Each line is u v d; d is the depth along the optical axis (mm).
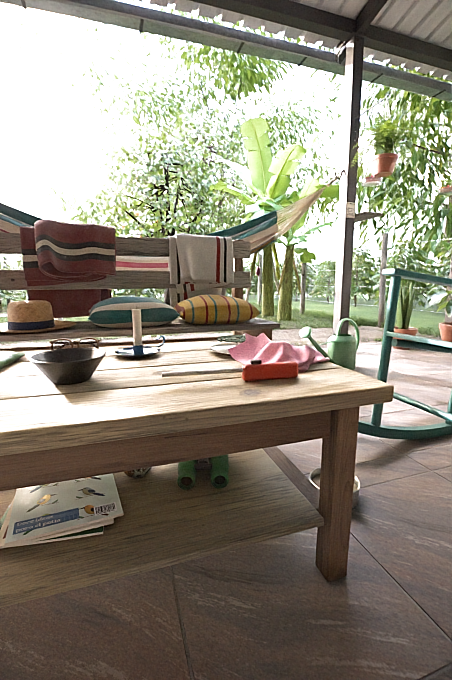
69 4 2248
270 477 816
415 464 1144
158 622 609
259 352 767
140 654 554
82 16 2353
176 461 549
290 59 2845
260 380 640
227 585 686
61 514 651
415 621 607
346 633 588
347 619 613
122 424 460
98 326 1406
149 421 472
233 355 820
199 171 5400
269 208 4749
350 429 641
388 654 552
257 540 627
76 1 2156
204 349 941
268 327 1492
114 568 553
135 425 466
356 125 2716
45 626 599
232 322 1476
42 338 1214
